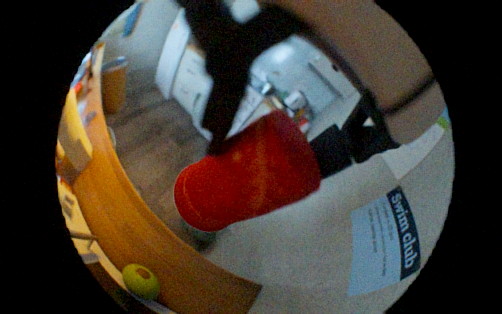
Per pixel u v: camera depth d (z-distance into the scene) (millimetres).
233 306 149
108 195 128
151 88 1291
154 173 926
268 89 1138
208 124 52
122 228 123
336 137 66
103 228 81
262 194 51
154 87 1338
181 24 609
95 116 126
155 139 1074
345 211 248
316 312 75
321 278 149
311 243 258
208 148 54
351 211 231
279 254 306
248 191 53
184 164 1179
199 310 104
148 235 160
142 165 870
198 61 931
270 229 458
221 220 79
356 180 284
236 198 57
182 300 105
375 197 189
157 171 956
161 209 822
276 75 1246
